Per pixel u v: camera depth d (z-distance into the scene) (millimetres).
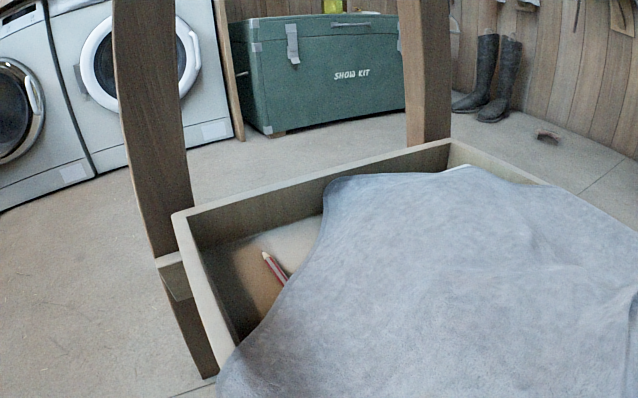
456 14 1713
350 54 1257
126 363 483
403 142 1242
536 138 1284
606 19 910
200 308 177
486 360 118
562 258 211
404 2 293
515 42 1243
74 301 604
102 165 1134
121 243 781
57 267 700
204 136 1290
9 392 380
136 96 217
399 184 286
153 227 286
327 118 1389
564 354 107
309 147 1233
